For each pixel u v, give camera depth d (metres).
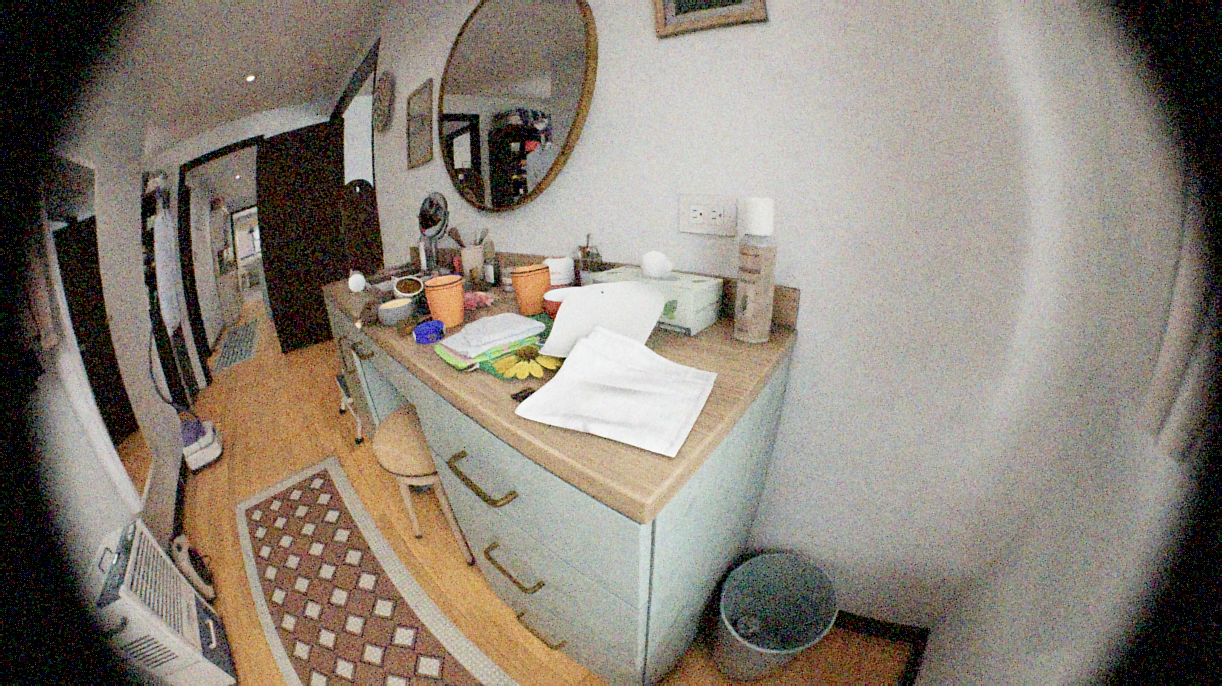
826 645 0.631
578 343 0.473
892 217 0.446
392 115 1.381
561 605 0.493
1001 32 0.153
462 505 0.620
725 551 0.603
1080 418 0.218
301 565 0.768
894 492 0.544
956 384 0.434
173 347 0.848
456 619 0.768
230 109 1.251
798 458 0.668
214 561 0.519
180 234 1.324
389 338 0.608
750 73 0.502
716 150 0.593
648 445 0.324
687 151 0.627
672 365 0.476
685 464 0.308
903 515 0.536
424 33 1.053
